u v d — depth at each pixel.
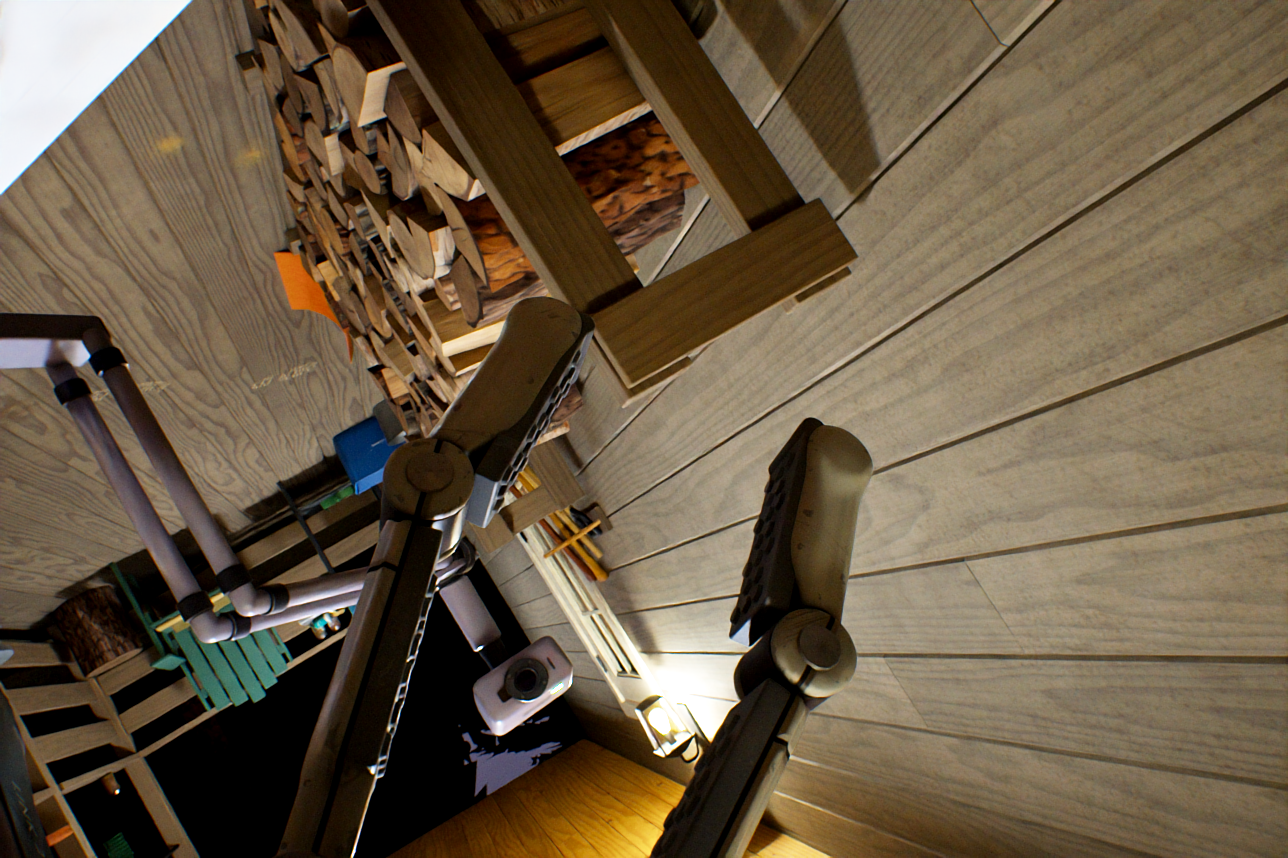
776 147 1.171
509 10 1.099
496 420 0.121
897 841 2.062
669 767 3.967
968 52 0.856
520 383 0.126
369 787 0.095
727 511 1.929
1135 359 0.871
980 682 1.409
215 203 2.188
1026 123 0.842
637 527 2.550
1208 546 0.910
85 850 3.774
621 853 3.458
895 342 1.166
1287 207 0.688
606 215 1.193
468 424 0.120
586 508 2.926
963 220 0.966
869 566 1.523
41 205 1.838
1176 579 0.967
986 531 1.204
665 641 2.925
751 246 1.002
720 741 0.109
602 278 0.973
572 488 2.586
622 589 3.063
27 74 0.653
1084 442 0.979
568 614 4.096
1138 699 1.116
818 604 0.119
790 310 1.056
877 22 0.930
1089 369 0.924
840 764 2.123
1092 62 0.759
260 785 9.569
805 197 1.172
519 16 1.102
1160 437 0.892
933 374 1.134
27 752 3.799
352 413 4.620
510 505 2.572
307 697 9.098
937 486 1.246
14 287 2.037
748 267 0.994
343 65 1.081
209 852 8.866
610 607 3.359
